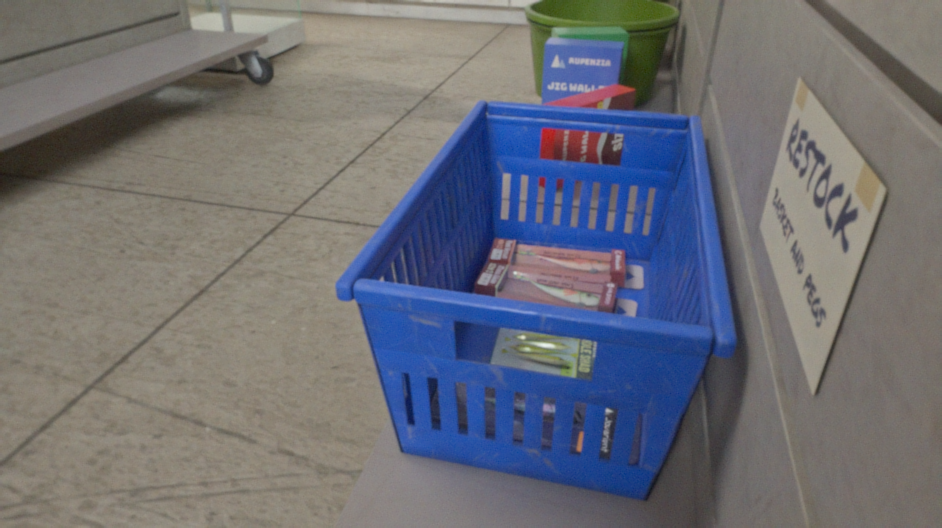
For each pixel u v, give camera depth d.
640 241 0.747
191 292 0.941
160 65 1.521
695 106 0.785
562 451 0.463
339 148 1.427
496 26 2.534
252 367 0.799
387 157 1.382
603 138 0.955
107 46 1.600
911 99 0.213
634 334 0.372
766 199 0.374
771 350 0.329
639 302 0.683
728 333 0.363
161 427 0.714
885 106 0.220
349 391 0.762
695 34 0.985
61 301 0.922
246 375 0.786
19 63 1.390
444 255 0.597
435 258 0.571
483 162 0.725
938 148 0.179
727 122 0.557
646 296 0.692
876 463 0.192
